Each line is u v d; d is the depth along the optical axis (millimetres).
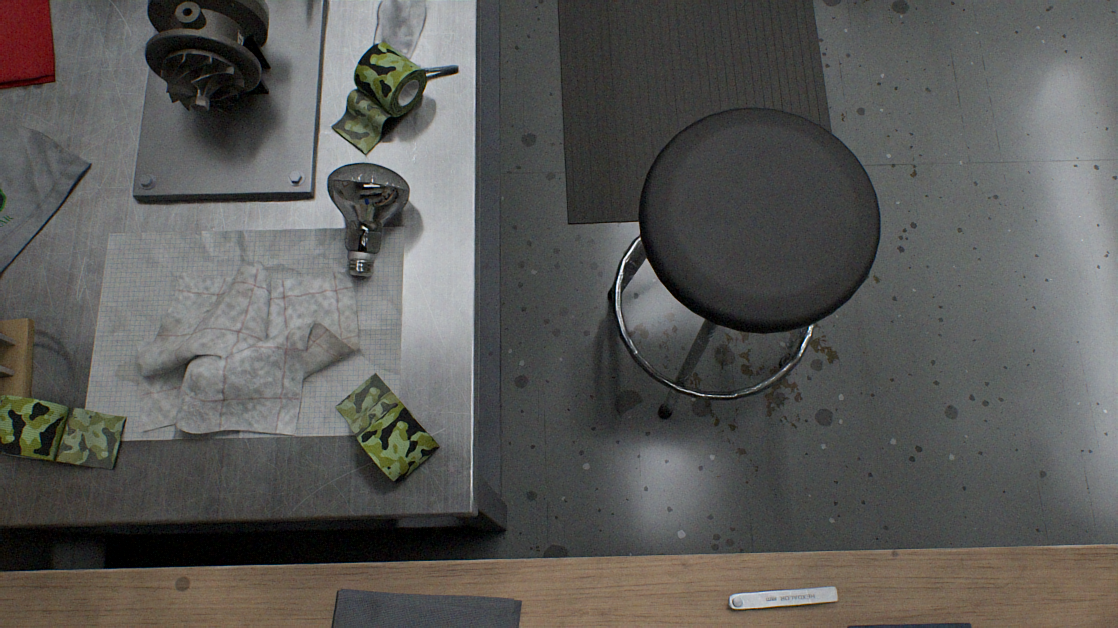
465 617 768
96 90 908
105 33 928
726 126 1232
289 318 831
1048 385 1752
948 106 1936
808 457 1711
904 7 2011
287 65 902
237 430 804
